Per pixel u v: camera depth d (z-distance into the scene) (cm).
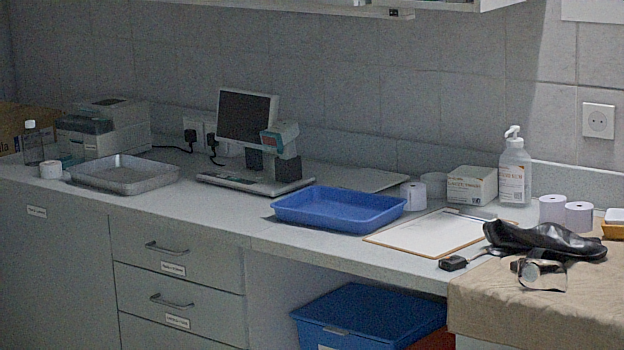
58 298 361.2
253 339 313.9
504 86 312.0
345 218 290.9
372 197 308.8
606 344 236.1
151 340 337.0
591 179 299.3
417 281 264.3
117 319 344.9
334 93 349.6
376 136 341.3
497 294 250.9
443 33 320.1
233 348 315.4
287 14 353.8
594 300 244.4
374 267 271.4
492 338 253.7
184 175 349.5
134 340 342.1
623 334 233.2
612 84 292.0
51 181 350.5
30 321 374.0
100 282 345.8
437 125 328.7
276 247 290.1
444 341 301.6
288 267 320.6
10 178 355.9
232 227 301.4
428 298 343.2
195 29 380.1
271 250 291.5
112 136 364.1
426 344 300.4
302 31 351.7
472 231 287.8
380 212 306.2
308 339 318.4
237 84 374.1
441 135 328.8
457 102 322.6
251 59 367.7
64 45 424.5
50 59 431.5
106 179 334.8
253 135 334.4
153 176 335.3
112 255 339.8
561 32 297.5
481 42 313.1
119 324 345.6
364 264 273.2
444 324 318.4
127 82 407.4
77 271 351.7
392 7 292.7
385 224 297.7
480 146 321.2
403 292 348.7
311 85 354.5
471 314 255.6
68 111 432.1
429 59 325.0
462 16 315.0
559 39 298.4
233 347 315.5
